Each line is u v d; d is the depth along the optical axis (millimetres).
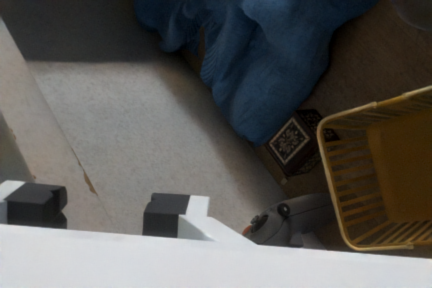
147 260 75
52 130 360
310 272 76
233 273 73
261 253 80
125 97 648
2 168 402
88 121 586
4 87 365
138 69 704
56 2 717
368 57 566
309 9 551
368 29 563
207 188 607
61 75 617
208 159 645
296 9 546
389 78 551
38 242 78
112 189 534
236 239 104
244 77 667
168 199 128
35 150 340
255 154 702
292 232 534
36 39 640
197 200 128
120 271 72
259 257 79
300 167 604
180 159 619
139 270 72
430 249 539
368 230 588
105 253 76
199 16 724
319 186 629
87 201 332
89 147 559
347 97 589
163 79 717
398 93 546
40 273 70
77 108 592
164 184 577
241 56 674
